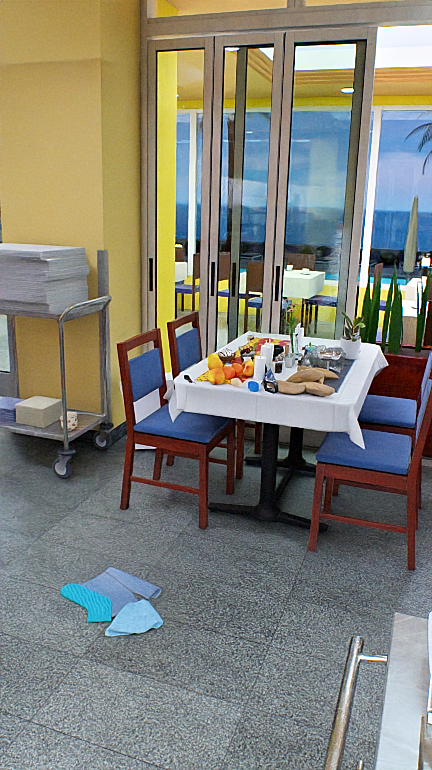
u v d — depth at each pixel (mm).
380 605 2414
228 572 2610
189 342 3635
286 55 3419
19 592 2428
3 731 1776
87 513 3068
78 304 3219
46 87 3426
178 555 2727
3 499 3181
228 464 3266
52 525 2944
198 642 2183
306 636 2228
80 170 3487
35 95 3461
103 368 3699
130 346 2957
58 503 3160
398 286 3928
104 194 3496
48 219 3639
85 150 3445
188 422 3015
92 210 3526
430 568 2673
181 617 2314
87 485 3371
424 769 696
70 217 3586
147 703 1903
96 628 2238
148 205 3930
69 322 3773
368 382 3056
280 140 3556
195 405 2700
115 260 3712
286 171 3586
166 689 1962
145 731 1798
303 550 2794
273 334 3757
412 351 3987
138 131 3787
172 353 3452
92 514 3060
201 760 1706
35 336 3886
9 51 3445
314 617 2334
